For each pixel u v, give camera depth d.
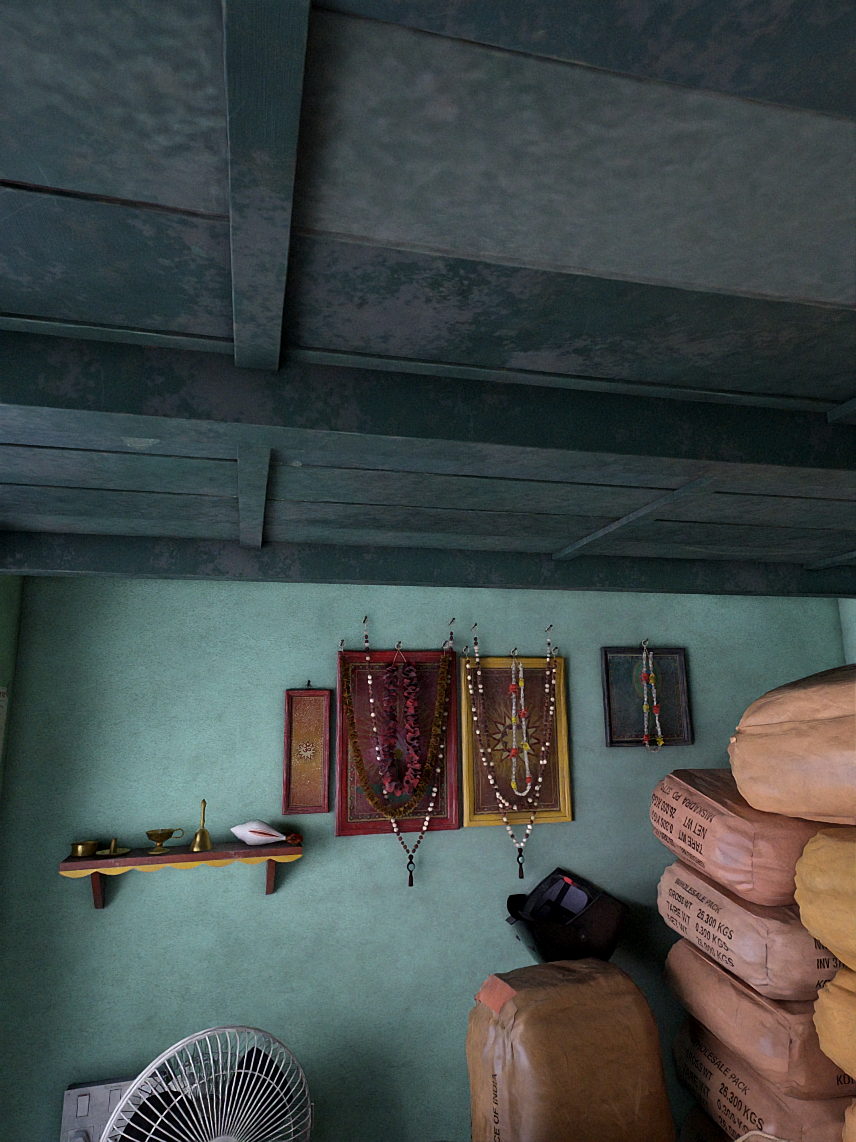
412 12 0.408
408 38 0.428
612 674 2.209
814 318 0.735
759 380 0.870
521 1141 1.467
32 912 1.743
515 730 2.066
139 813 1.835
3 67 0.447
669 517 1.483
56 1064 1.702
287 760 1.928
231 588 1.990
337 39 0.428
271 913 1.866
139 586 1.934
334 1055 1.842
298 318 0.717
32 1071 1.689
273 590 2.016
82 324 0.726
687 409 0.913
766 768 1.680
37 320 0.717
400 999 1.903
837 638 2.438
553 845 2.075
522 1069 1.495
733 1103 1.637
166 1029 1.765
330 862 1.922
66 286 0.662
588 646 2.215
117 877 1.798
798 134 0.505
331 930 1.892
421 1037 1.898
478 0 0.402
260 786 1.914
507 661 2.123
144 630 1.916
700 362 0.822
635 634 2.261
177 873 1.831
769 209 0.578
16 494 1.263
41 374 0.731
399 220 0.581
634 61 0.441
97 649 1.881
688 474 0.958
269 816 1.906
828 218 0.590
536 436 0.854
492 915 1.998
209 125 0.488
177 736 1.888
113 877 1.796
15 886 1.744
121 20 0.417
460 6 0.405
